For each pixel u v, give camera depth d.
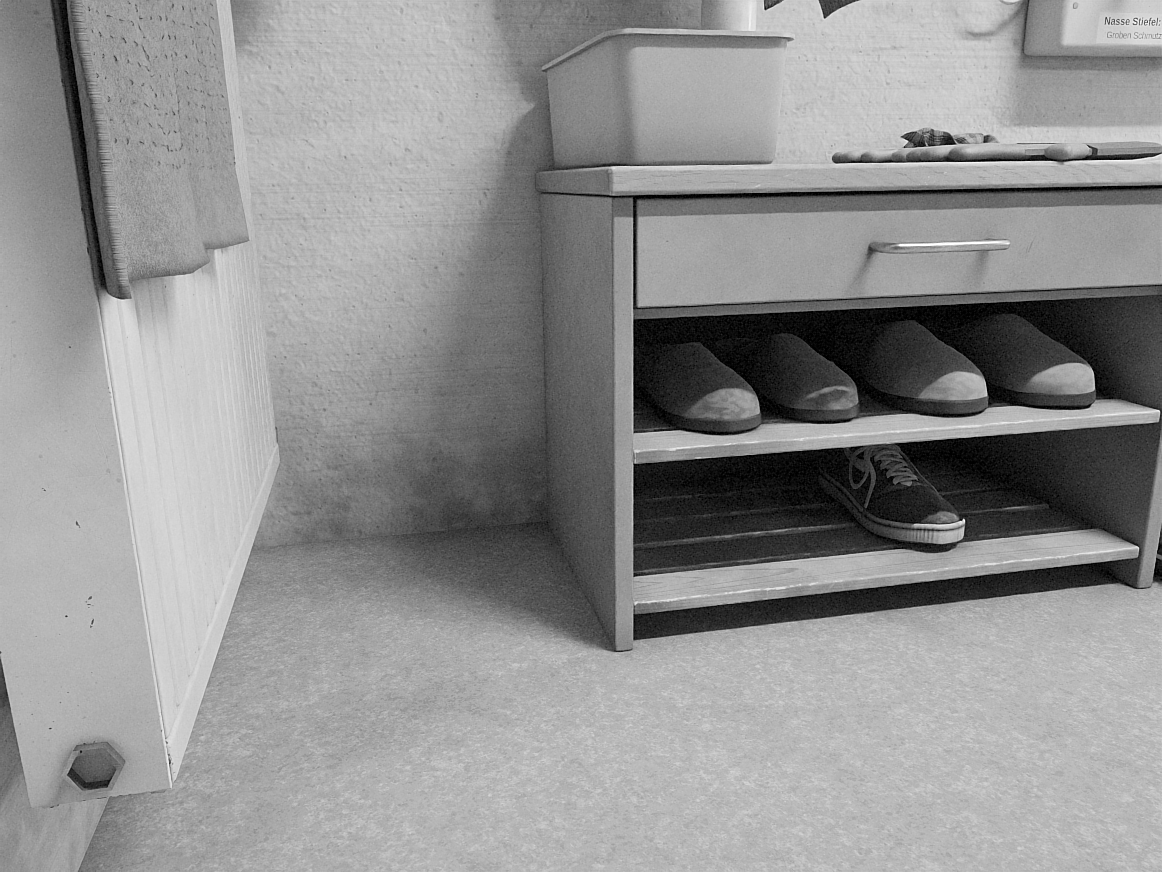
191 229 0.530
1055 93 1.272
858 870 0.625
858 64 1.203
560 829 0.669
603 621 0.956
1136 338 1.013
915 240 0.871
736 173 0.806
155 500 0.494
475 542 1.204
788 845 0.649
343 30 1.066
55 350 0.423
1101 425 0.975
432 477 1.224
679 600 0.921
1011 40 1.239
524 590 1.060
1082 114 1.289
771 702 0.826
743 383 0.941
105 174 0.391
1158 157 1.331
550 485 1.218
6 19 0.386
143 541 0.465
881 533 1.057
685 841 0.655
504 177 1.146
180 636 0.528
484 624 0.980
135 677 0.469
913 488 1.071
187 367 0.600
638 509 1.168
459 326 1.181
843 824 0.669
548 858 0.640
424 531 1.241
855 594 1.037
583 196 0.909
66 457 0.435
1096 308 1.066
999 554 1.013
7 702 0.543
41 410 0.428
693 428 0.927
